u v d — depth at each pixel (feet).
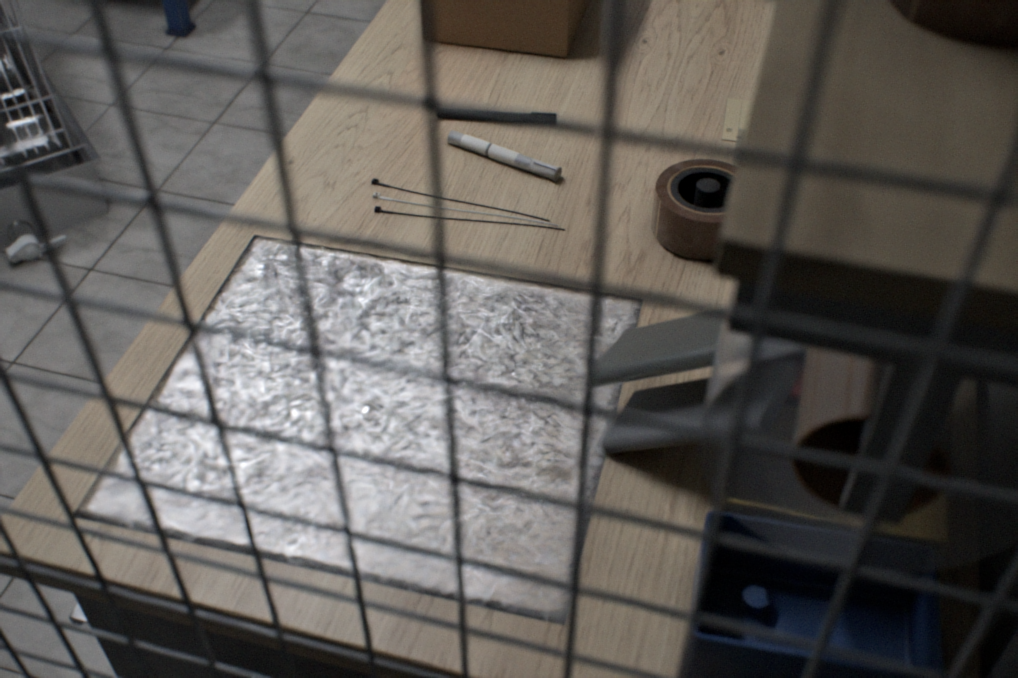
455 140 3.982
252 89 9.692
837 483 2.106
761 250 1.477
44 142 8.109
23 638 5.898
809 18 1.899
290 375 3.205
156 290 7.845
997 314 1.442
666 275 3.514
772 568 2.683
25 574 2.094
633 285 3.481
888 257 1.455
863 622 2.620
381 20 4.655
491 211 3.744
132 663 3.301
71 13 10.637
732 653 2.368
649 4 4.753
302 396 3.147
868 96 1.727
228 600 2.677
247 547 2.785
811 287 1.497
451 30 4.464
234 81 9.784
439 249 1.198
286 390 3.163
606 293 1.174
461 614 1.735
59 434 6.902
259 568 1.817
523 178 3.875
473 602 2.673
